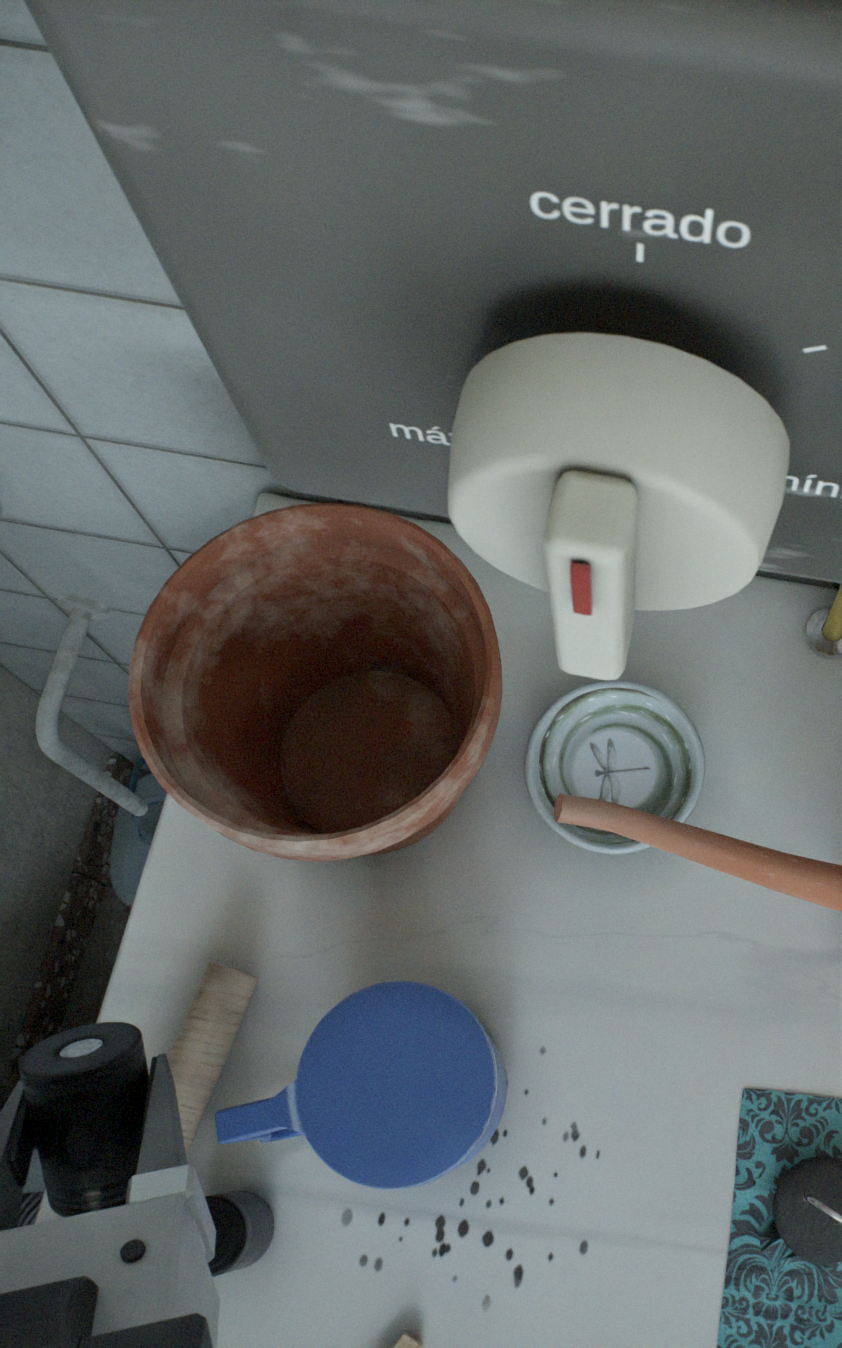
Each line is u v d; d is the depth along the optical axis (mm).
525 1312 613
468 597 588
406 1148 540
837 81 120
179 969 664
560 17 120
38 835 1393
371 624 668
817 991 664
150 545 885
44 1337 289
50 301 611
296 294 168
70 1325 293
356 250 157
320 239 156
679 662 723
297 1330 609
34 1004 1435
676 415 147
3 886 1337
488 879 681
